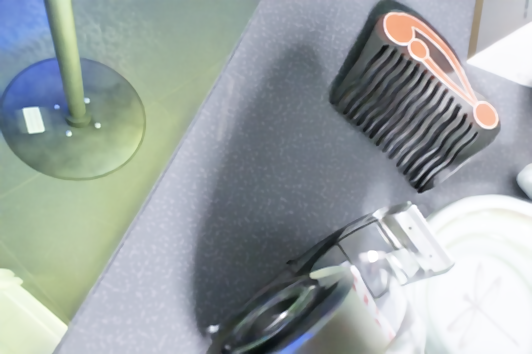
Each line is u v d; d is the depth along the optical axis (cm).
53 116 112.1
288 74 19.8
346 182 19.6
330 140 19.8
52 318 91.2
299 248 18.2
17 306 88.9
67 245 107.5
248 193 18.0
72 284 106.1
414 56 21.3
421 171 20.4
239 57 19.2
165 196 16.9
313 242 18.4
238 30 135.4
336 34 21.2
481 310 19.2
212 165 17.8
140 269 16.0
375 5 22.3
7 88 110.9
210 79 128.9
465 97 21.7
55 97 113.3
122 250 16.0
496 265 20.0
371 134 20.3
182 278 16.4
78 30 119.8
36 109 111.3
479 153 22.3
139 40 124.6
